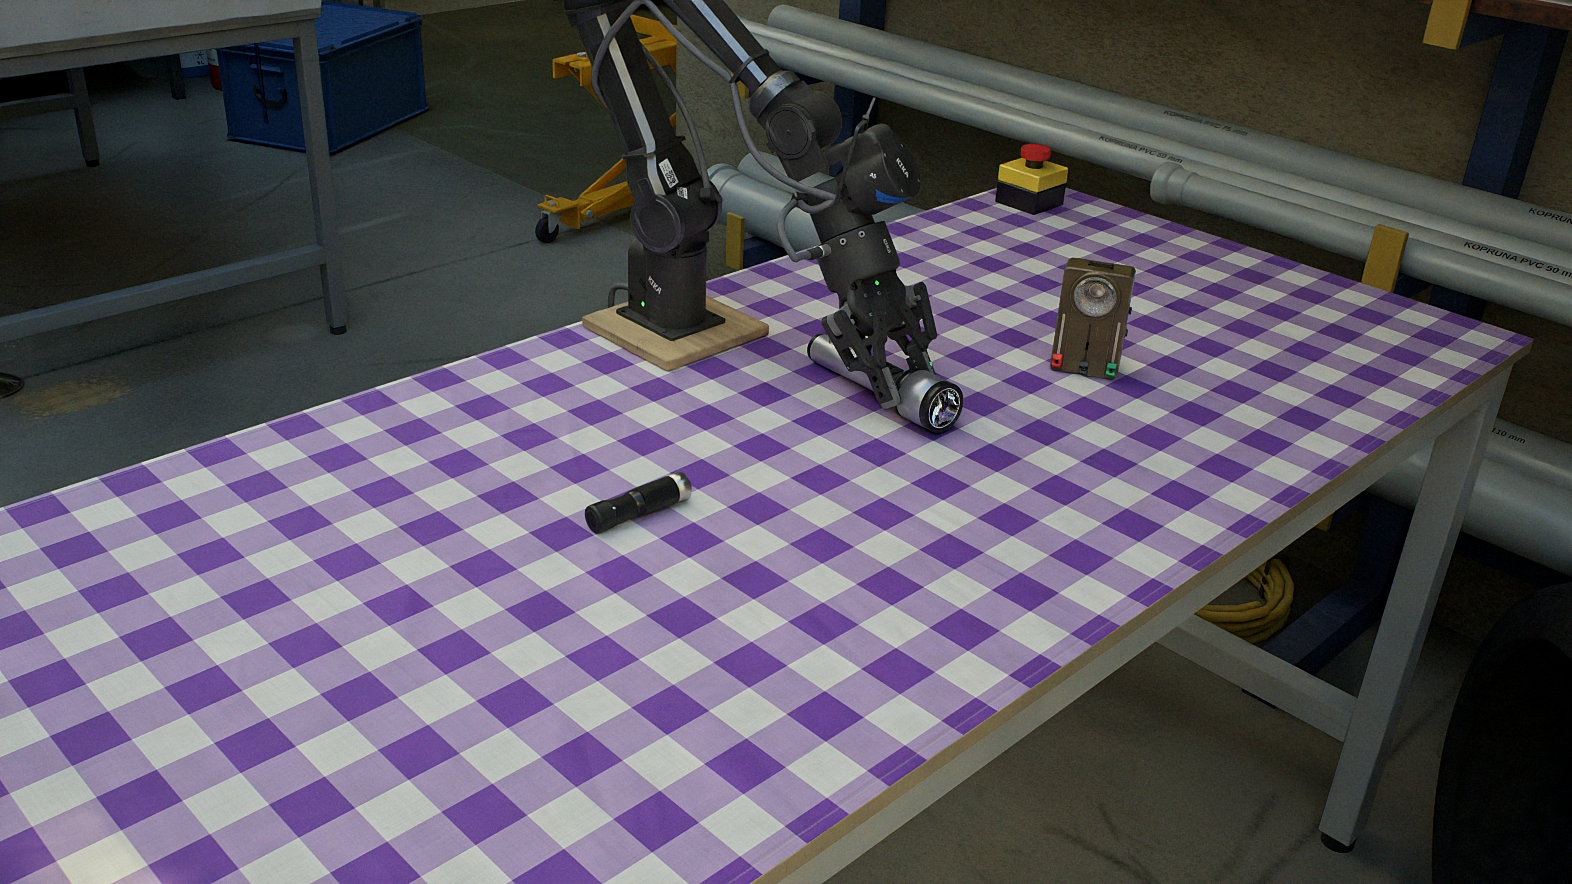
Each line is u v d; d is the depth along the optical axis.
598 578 1.132
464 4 6.370
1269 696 1.988
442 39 5.796
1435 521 1.730
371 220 3.970
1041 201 1.927
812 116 1.336
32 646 1.026
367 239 3.844
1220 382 1.497
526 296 3.556
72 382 3.048
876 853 1.949
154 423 2.908
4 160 4.274
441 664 1.029
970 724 0.996
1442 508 1.719
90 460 2.769
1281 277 1.768
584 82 3.721
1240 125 2.468
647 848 0.880
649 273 1.499
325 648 1.039
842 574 1.152
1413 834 2.027
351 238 3.846
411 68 4.781
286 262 3.151
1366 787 1.919
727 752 0.960
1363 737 1.898
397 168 4.368
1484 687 1.761
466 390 1.406
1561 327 2.188
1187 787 2.092
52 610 1.064
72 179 4.155
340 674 1.014
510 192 4.222
